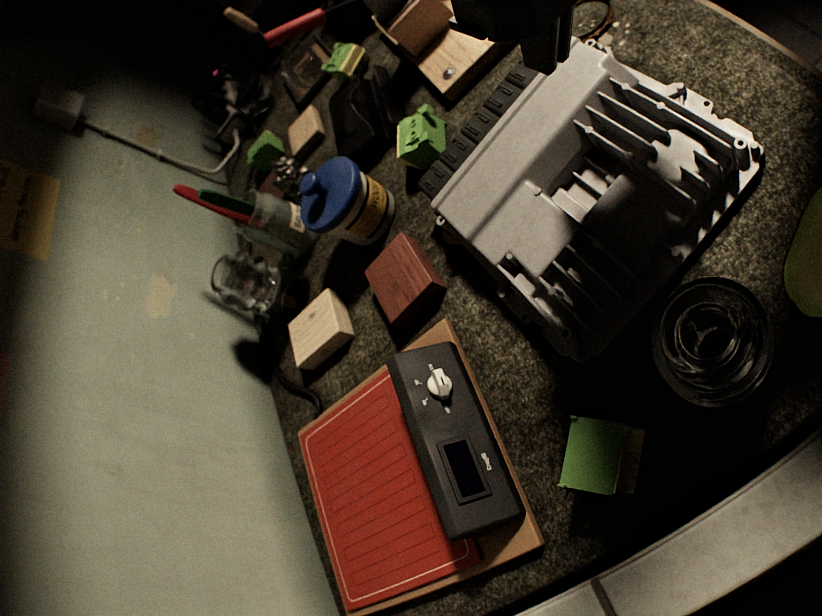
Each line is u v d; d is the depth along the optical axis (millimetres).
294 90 735
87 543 315
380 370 464
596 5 411
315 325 522
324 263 576
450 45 503
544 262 350
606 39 396
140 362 471
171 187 700
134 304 511
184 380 501
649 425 308
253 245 699
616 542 301
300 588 433
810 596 704
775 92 288
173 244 625
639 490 301
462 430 367
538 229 360
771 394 260
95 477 357
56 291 436
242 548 420
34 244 443
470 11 223
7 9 580
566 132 362
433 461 351
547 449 352
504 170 386
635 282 325
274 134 753
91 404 397
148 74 873
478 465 350
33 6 602
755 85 299
